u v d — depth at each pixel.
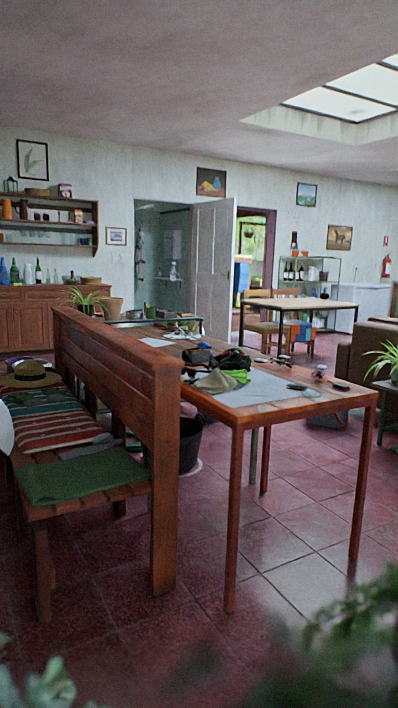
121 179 6.031
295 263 7.798
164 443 1.565
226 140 5.644
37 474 1.632
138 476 1.667
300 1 2.557
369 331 3.502
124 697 1.297
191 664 0.235
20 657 1.414
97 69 3.589
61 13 2.765
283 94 4.009
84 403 2.582
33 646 1.455
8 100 4.395
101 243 6.070
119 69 3.576
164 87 3.929
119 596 1.679
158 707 1.271
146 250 7.913
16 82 3.919
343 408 1.697
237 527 1.547
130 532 2.067
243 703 0.232
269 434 2.392
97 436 1.954
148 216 7.807
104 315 3.286
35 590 1.577
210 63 3.413
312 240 7.883
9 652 1.430
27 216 5.408
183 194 6.514
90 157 5.780
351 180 8.053
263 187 7.165
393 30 2.845
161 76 3.690
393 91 4.621
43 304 5.418
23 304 5.306
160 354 1.629
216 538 2.043
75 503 1.486
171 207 7.527
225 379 1.738
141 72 3.621
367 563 1.904
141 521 2.155
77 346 2.622
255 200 7.139
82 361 2.509
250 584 1.761
